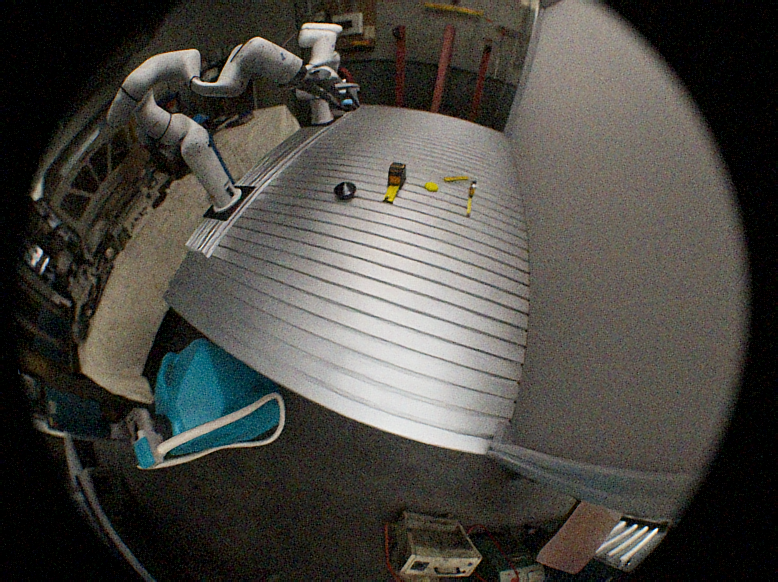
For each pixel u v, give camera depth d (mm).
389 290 511
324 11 656
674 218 69
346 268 537
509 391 407
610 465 97
